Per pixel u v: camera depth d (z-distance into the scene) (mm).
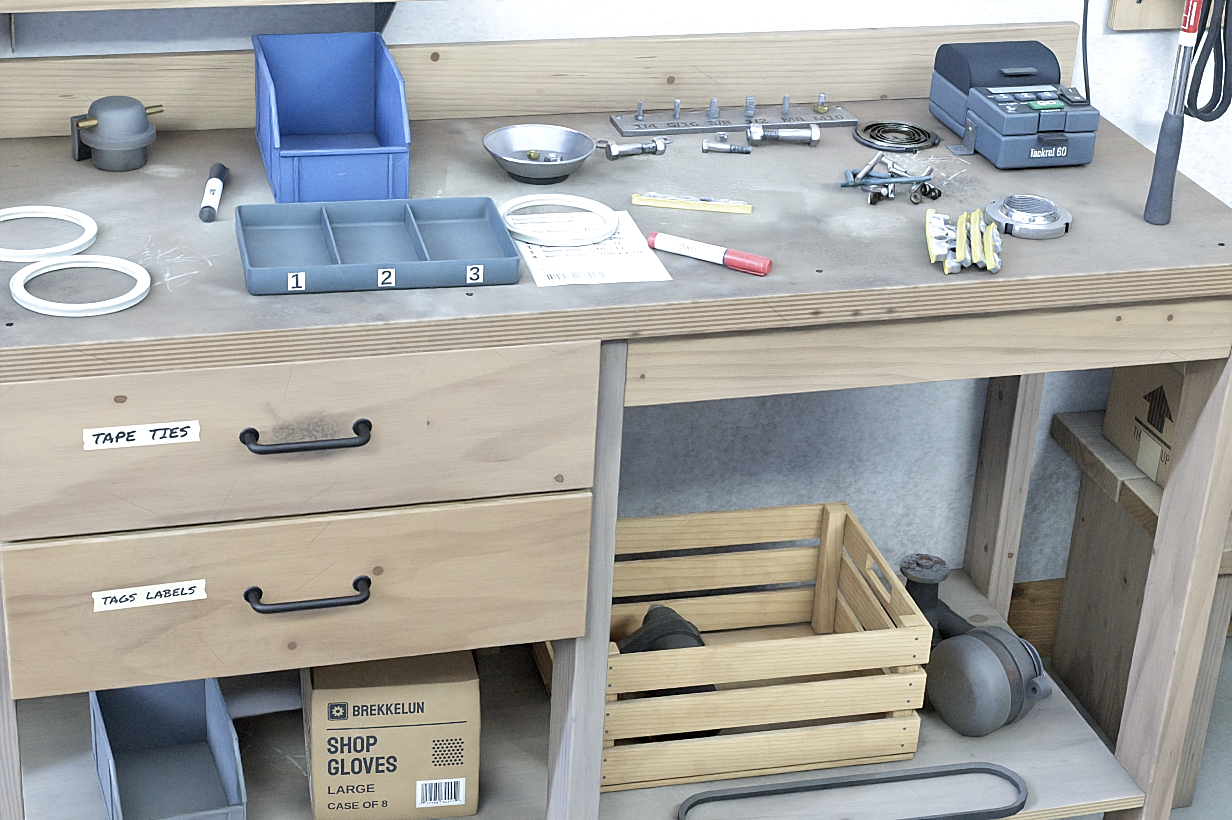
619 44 2668
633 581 2905
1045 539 3219
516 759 2717
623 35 2687
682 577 2921
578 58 2661
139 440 2104
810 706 2672
